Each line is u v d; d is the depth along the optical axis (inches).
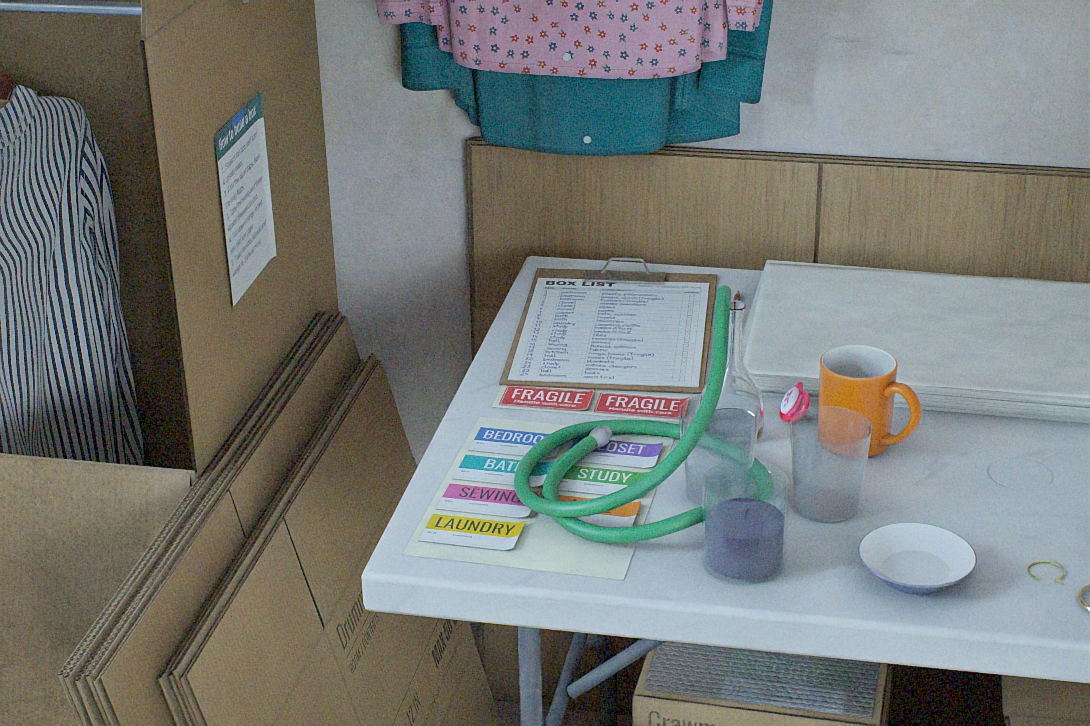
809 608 66.37
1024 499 72.64
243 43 83.94
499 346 85.57
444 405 104.75
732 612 66.48
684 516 69.26
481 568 69.14
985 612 65.90
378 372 96.62
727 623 66.65
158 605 74.32
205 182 80.76
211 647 75.32
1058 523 71.03
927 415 78.85
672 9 86.26
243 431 86.00
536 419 79.29
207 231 81.49
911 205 92.25
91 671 69.81
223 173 82.50
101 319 99.95
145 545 83.15
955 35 89.42
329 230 98.52
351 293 102.68
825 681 90.47
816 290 87.59
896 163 91.88
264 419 87.18
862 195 92.57
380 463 95.10
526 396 80.98
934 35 89.62
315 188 95.69
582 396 80.87
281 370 91.43
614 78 88.58
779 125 93.28
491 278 98.46
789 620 66.11
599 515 72.11
